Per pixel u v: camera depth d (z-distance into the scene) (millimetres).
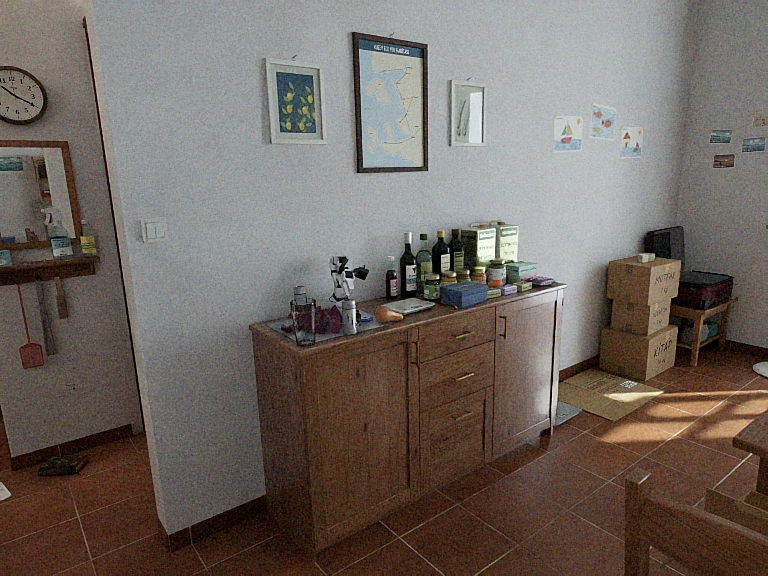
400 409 2073
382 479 2077
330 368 1828
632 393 3295
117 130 1669
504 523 2137
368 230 2347
